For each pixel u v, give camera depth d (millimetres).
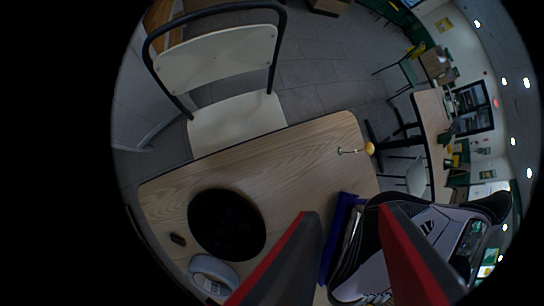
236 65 300
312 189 251
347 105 1350
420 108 617
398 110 1809
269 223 194
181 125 577
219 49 219
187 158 573
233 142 427
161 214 74
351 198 238
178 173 127
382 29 2541
